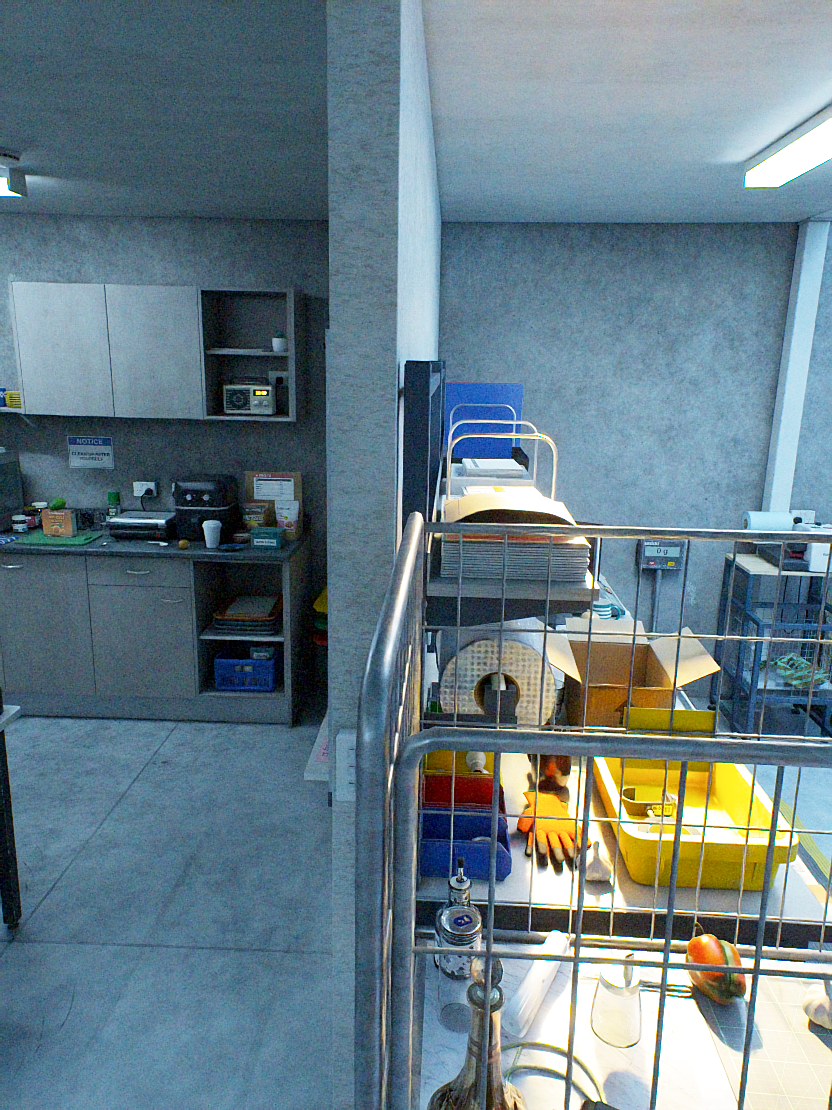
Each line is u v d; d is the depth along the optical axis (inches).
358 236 44.40
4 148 107.51
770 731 159.53
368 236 44.38
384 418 46.65
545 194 128.06
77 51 72.68
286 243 156.91
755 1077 41.62
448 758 68.95
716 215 144.78
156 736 152.29
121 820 124.99
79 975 94.38
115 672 155.23
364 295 45.11
